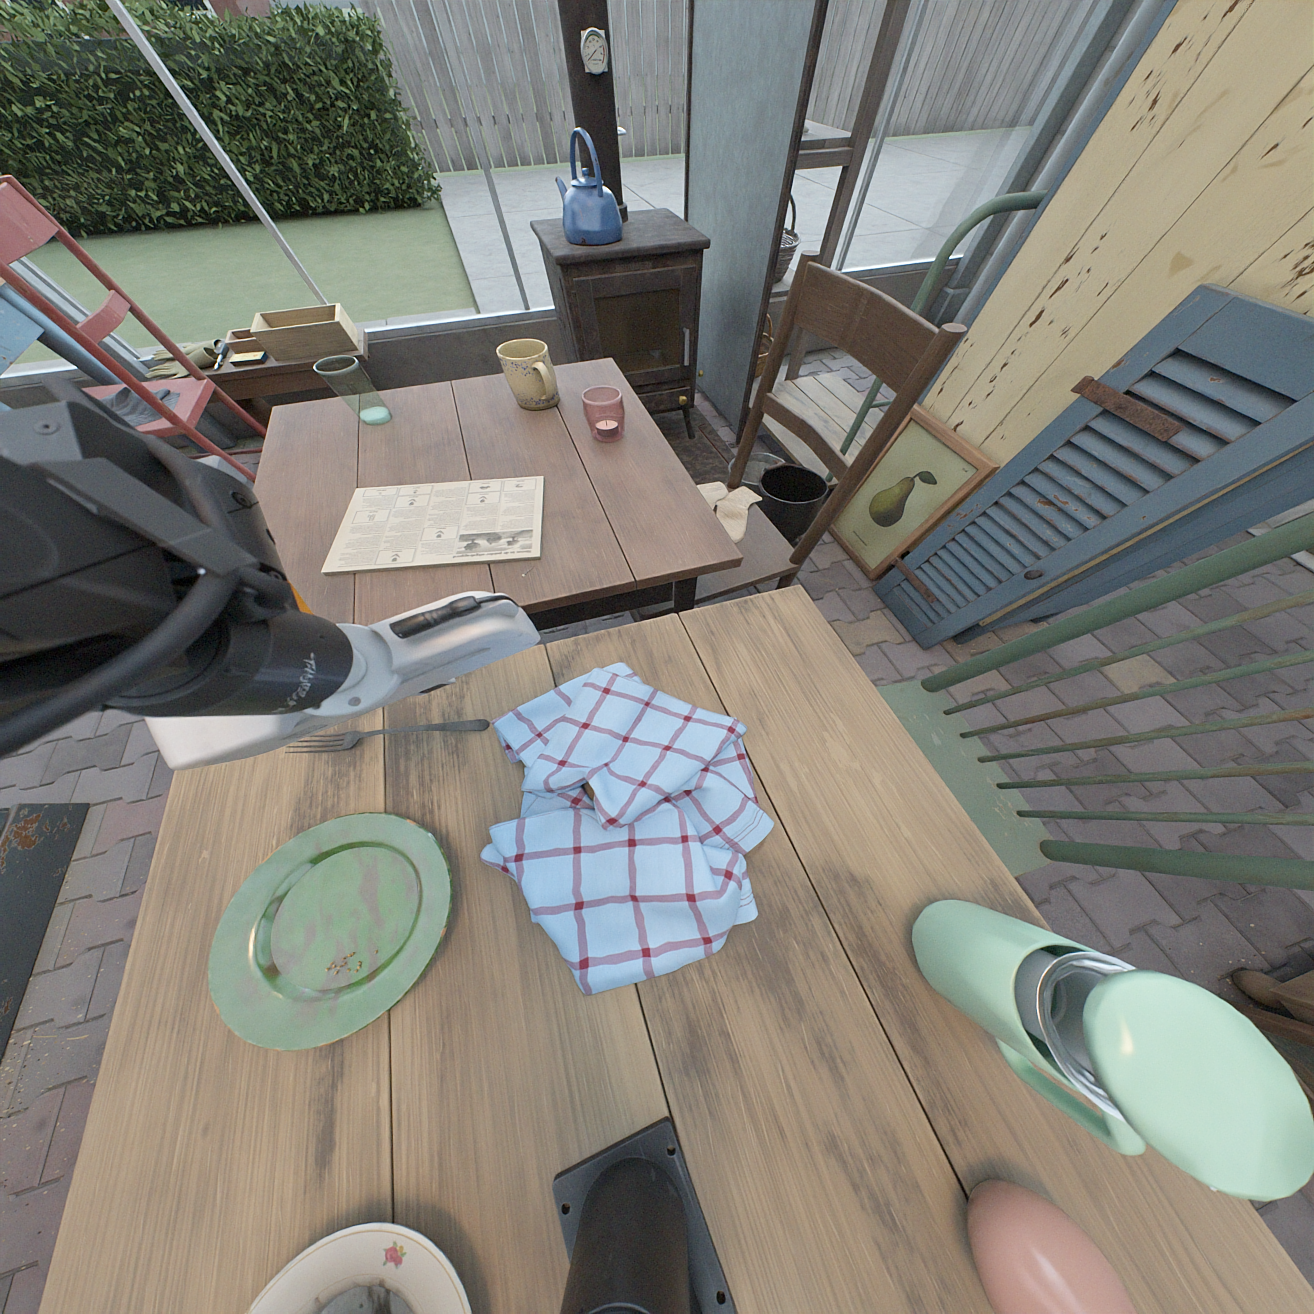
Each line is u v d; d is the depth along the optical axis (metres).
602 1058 0.269
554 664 0.427
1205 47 0.527
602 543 0.532
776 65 0.958
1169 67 0.557
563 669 0.423
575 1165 0.244
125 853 0.983
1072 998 0.233
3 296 1.101
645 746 0.365
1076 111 1.572
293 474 0.616
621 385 0.743
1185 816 0.428
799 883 0.320
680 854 0.306
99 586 0.090
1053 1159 0.244
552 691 0.397
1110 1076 0.158
